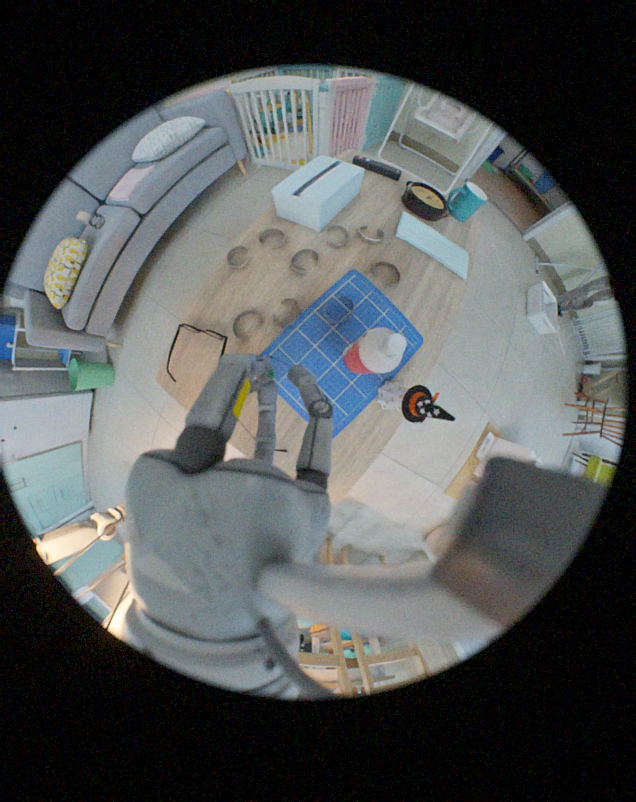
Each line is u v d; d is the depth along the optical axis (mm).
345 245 277
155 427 777
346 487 301
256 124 570
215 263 723
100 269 380
